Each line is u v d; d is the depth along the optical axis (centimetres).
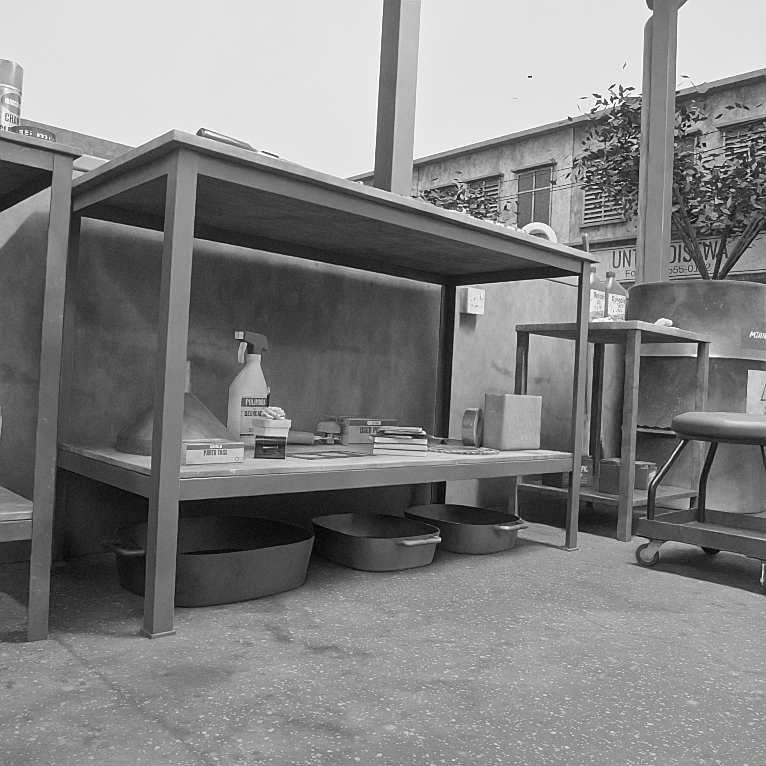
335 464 139.7
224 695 94.4
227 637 116.0
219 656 107.7
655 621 135.4
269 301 194.2
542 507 266.9
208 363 182.3
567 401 292.2
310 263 203.1
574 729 89.6
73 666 100.5
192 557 128.1
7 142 104.3
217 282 183.4
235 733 84.2
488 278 221.7
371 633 121.7
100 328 163.4
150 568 114.9
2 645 106.3
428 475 156.2
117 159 127.4
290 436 175.3
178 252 114.9
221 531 165.8
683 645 122.5
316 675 102.8
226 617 125.7
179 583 128.7
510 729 88.9
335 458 150.9
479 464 167.7
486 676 105.5
